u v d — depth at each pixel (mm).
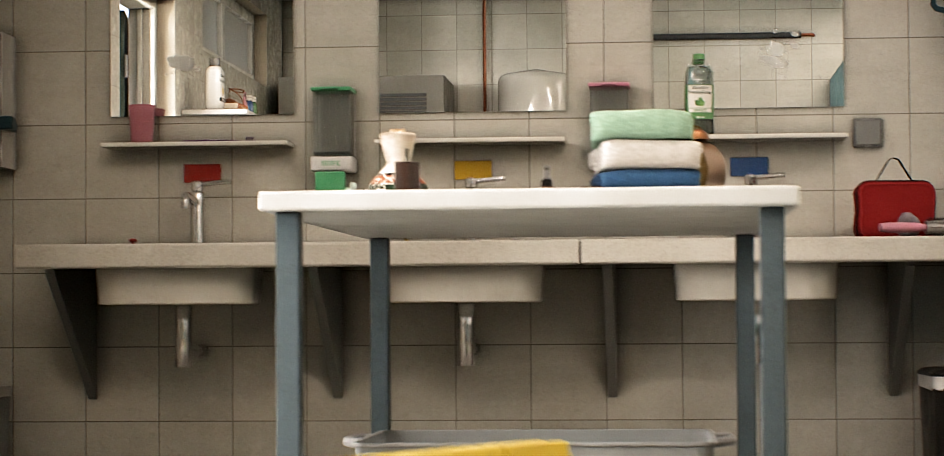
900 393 5755
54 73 5962
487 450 1461
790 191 3212
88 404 5924
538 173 5849
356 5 5903
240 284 5504
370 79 5893
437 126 5875
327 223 3697
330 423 5871
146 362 5915
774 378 3226
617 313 5820
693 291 5400
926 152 5771
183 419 5902
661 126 3523
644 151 3526
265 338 5892
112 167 5940
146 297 5493
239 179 5912
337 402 5871
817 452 5767
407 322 5863
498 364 5840
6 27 5977
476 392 5843
